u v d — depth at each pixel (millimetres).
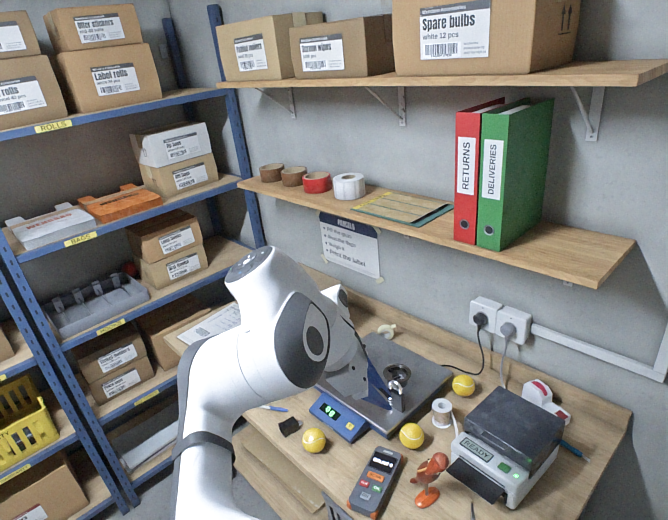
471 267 1274
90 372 1783
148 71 1601
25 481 1727
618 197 913
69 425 1776
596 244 917
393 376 1276
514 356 1285
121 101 1571
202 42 1844
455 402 1244
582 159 936
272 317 464
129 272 1998
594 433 1097
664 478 1082
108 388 1858
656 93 795
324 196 1387
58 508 1806
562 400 1194
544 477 1009
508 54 762
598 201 945
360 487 1010
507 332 1181
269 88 1634
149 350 2103
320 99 1457
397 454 1078
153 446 2100
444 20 820
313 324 481
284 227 1945
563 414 1123
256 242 2083
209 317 1780
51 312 1818
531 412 1017
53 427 1689
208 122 2077
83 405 1706
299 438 1193
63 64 1449
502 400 1059
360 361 628
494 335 1310
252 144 1871
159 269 1875
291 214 1863
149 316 2095
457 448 1009
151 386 1939
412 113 1212
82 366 1755
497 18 750
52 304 1813
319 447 1117
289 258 530
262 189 1529
